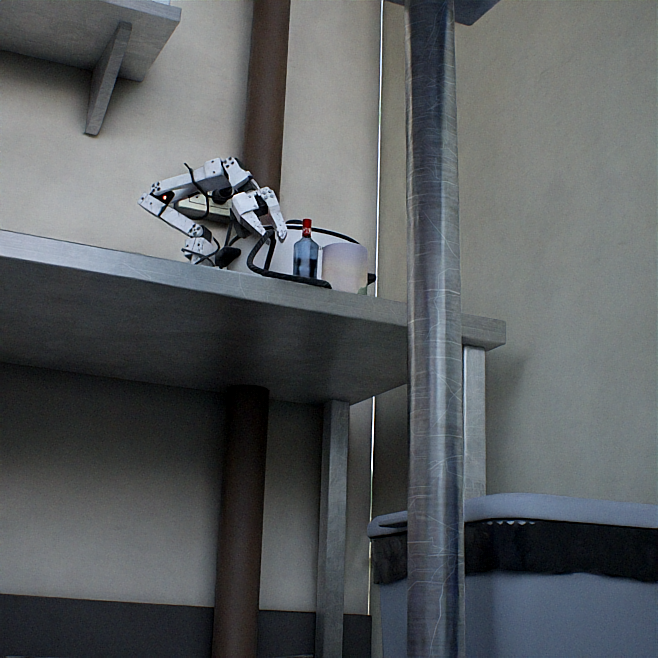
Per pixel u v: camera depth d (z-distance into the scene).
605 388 1.558
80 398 1.966
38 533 1.870
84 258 1.423
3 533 1.844
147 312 1.586
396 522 1.240
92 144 2.106
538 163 1.811
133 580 1.921
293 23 2.391
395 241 2.254
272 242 1.743
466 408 1.658
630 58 1.622
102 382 1.992
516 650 1.087
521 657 1.085
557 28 1.819
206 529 2.005
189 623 1.924
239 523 1.931
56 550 1.876
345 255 1.638
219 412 2.077
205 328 1.657
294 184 2.282
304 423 2.149
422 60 0.606
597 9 1.720
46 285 1.479
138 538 1.945
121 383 2.007
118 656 1.854
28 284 1.477
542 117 1.821
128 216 2.100
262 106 2.181
